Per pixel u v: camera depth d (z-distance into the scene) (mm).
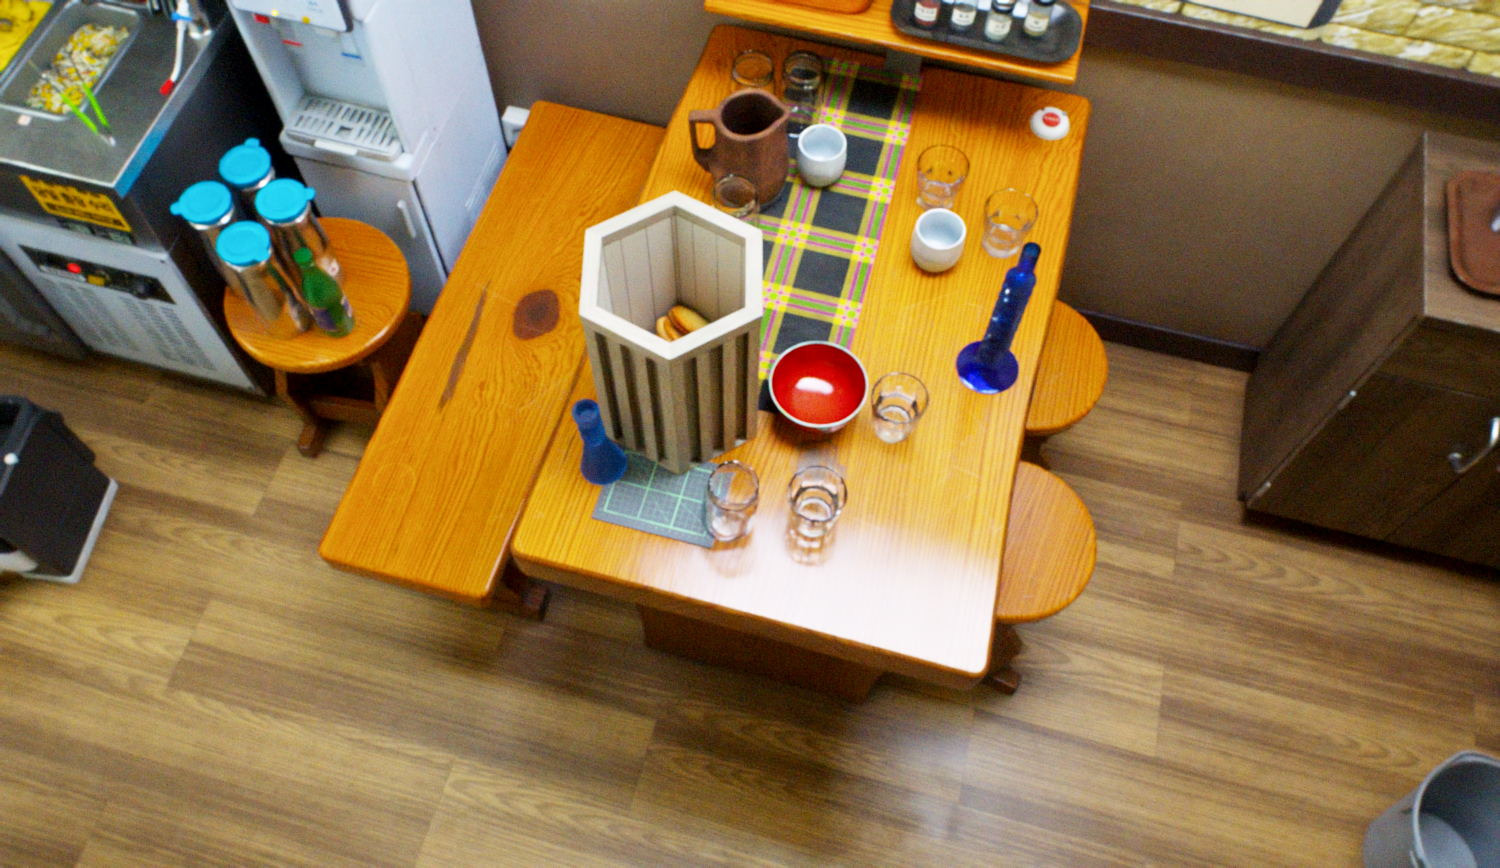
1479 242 1874
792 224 1961
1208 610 2427
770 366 1831
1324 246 2313
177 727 2282
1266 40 1927
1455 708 2341
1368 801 2254
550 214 2352
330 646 2362
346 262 2264
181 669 2335
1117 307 2634
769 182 1897
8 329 2526
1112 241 2455
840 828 2213
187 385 2636
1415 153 2013
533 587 2374
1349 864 2200
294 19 1921
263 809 2213
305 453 2536
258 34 2055
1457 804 2179
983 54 1874
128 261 2164
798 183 2002
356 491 2061
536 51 2420
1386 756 2294
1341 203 2208
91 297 2512
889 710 2318
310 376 2472
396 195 2285
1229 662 2377
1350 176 2147
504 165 2412
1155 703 2335
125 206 2015
